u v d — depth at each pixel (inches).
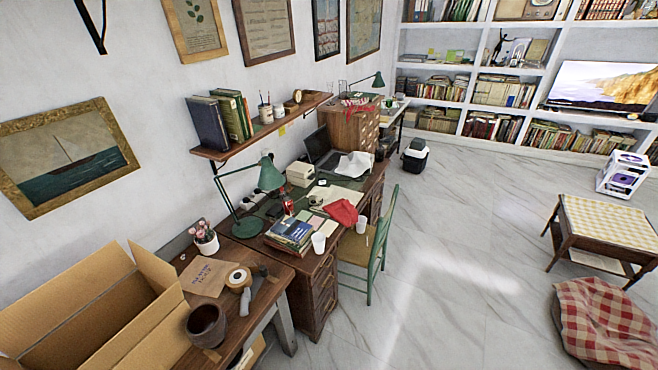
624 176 102.32
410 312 71.66
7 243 31.79
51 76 31.52
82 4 32.16
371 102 87.24
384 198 113.03
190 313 35.32
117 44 36.31
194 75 47.14
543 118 135.10
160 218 48.30
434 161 136.45
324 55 81.15
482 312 70.80
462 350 63.46
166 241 50.56
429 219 101.18
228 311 41.97
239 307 42.44
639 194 107.80
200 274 47.95
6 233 31.51
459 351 63.31
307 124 84.36
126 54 37.50
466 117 141.88
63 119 32.69
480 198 110.19
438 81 139.90
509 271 80.81
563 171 123.80
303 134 83.77
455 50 134.59
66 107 32.61
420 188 117.78
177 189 49.84
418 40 144.00
